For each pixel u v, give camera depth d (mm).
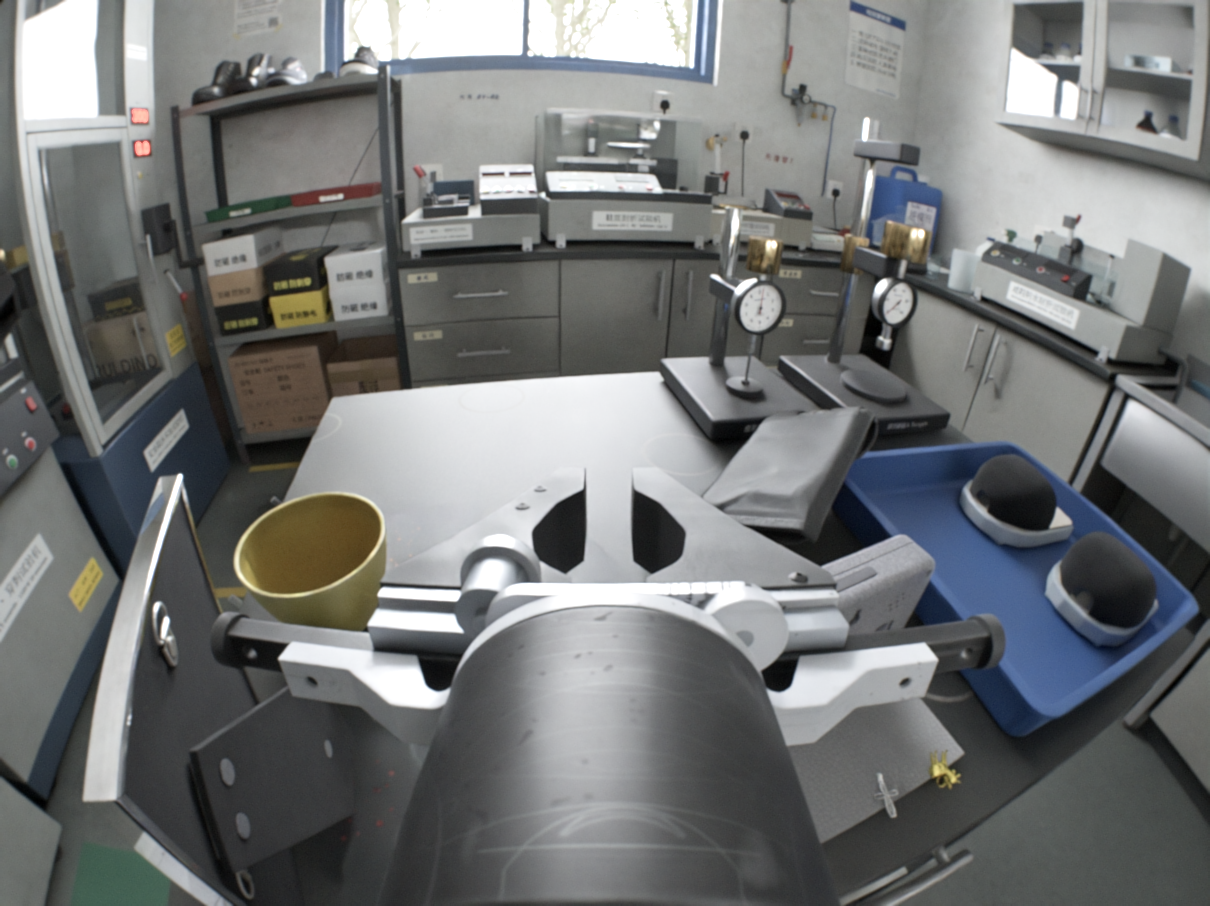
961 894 692
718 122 1959
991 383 1448
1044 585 364
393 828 213
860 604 228
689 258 1617
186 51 1238
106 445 1043
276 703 174
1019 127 1361
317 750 199
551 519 147
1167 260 896
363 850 200
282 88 1242
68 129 707
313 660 90
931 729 261
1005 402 1400
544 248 1559
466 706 62
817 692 85
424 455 511
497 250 1523
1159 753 825
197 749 110
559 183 1517
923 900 700
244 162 1574
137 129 1007
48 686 730
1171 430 851
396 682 87
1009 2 1138
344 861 192
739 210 565
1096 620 299
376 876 189
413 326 1560
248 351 1733
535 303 1616
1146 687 262
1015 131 1451
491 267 1521
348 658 92
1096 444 1083
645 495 157
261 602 257
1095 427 1098
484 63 1664
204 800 104
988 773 234
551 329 1676
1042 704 225
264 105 1474
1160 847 614
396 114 1657
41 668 722
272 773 150
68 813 619
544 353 1714
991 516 415
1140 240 1170
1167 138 808
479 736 54
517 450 526
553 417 590
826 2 1707
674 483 165
